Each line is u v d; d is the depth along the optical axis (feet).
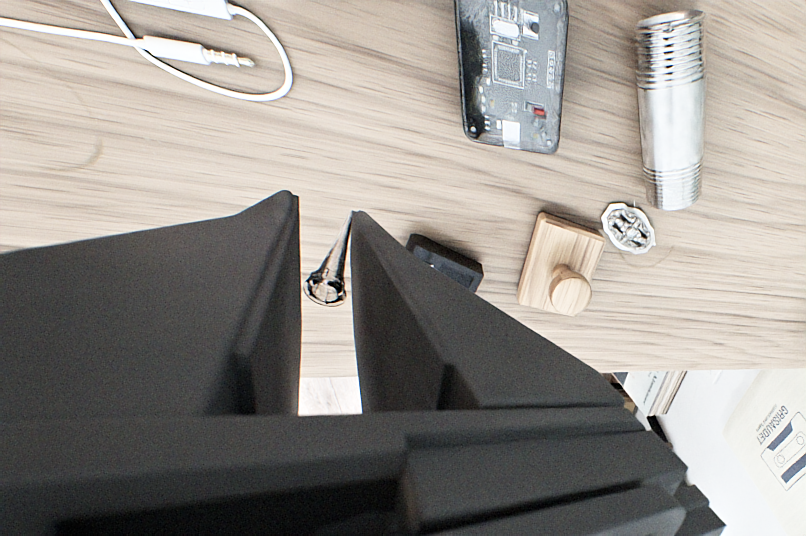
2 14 0.398
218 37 0.454
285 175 0.562
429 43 0.514
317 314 0.718
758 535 3.408
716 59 0.636
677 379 4.325
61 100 0.449
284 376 0.174
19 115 0.447
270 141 0.531
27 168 0.477
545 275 0.759
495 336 0.171
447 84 0.549
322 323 0.733
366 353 0.244
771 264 1.007
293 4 0.455
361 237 0.237
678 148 0.616
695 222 0.843
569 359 0.180
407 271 0.200
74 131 0.469
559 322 0.916
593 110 0.630
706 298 1.018
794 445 2.852
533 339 0.185
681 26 0.506
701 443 4.132
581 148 0.665
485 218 0.695
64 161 0.483
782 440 2.940
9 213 0.499
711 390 3.918
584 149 0.667
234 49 0.464
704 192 0.799
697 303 1.020
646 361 1.119
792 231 0.951
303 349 0.757
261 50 0.471
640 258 0.862
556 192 0.703
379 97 0.536
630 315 0.973
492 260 0.754
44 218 0.513
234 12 0.439
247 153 0.532
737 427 3.430
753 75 0.671
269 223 0.185
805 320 1.230
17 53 0.417
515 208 0.699
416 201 0.640
